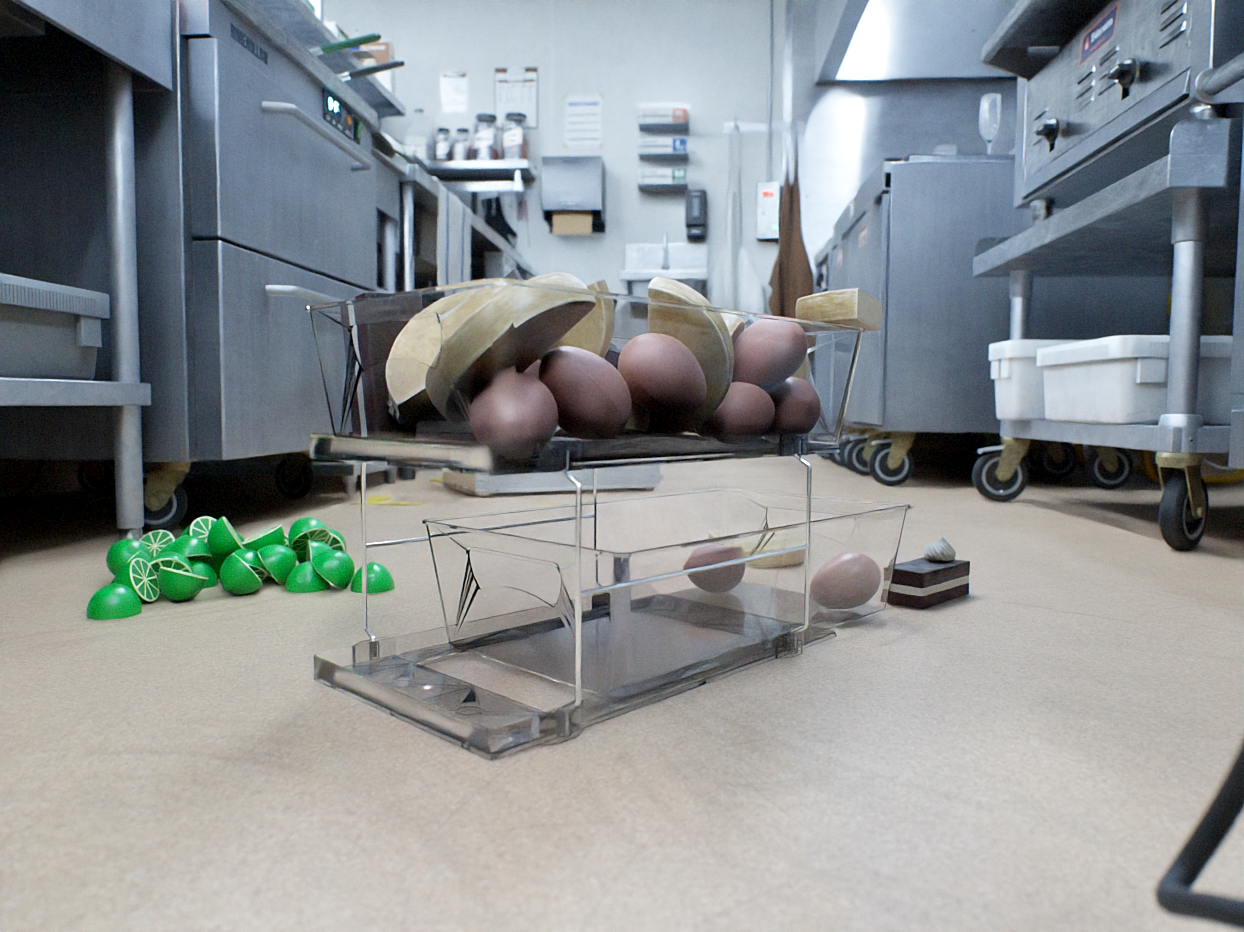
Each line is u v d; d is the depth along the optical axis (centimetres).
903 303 240.6
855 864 43.6
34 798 49.9
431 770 54.4
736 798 50.9
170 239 140.4
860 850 45.0
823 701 67.7
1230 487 256.2
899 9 430.4
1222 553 138.5
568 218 442.4
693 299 69.5
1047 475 281.8
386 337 70.2
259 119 151.7
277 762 55.4
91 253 141.7
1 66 137.3
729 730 61.5
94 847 44.5
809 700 67.9
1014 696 69.2
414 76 462.6
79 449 144.1
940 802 50.5
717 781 53.2
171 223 140.2
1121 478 244.7
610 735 60.4
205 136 139.0
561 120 457.9
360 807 49.3
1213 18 127.8
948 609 98.8
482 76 459.7
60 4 112.0
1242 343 124.1
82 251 141.8
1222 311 291.8
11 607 95.8
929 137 443.5
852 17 365.7
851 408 283.6
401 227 251.7
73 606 96.6
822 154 448.4
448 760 56.0
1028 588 110.6
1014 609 99.0
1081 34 173.2
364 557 76.0
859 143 446.5
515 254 383.4
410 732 60.7
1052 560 131.1
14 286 110.9
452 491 226.4
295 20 305.0
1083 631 89.5
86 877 41.7
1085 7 180.3
